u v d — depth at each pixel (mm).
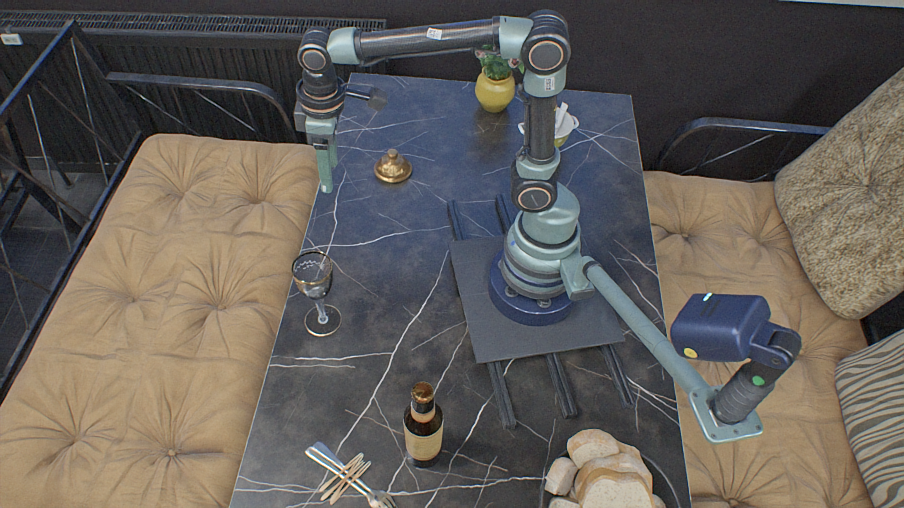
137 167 1831
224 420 1371
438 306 1268
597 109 1656
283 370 1172
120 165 1914
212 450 1369
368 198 1440
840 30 1948
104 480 1286
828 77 2086
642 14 1925
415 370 1180
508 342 1191
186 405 1423
